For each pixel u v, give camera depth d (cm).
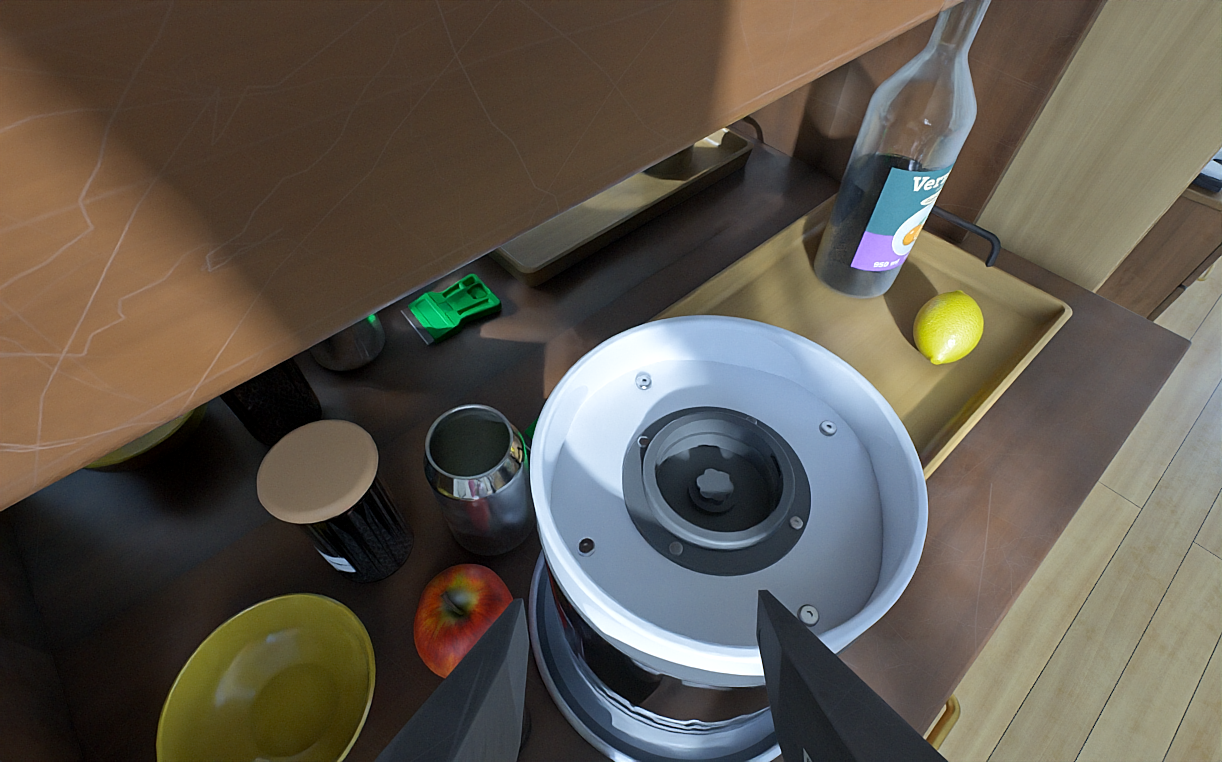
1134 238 61.5
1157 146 56.3
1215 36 49.9
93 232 5.4
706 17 9.1
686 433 30.4
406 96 6.7
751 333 31.8
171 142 5.4
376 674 39.9
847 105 68.6
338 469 35.3
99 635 41.4
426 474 37.9
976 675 122.2
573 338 58.4
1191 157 55.0
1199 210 135.9
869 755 6.8
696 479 29.6
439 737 7.4
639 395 32.3
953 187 64.5
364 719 34.2
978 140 60.2
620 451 30.1
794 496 28.2
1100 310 60.7
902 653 40.6
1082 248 65.5
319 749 36.2
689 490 29.3
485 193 8.2
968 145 61.2
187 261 6.1
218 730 36.4
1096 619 129.0
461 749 7.3
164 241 5.9
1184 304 188.0
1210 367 172.2
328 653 39.5
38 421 6.1
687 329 32.1
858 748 6.9
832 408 31.7
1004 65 55.2
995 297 60.7
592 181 9.5
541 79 7.7
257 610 38.2
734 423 29.8
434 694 8.1
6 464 6.1
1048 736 115.5
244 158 5.9
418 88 6.7
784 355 31.9
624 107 9.0
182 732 34.9
